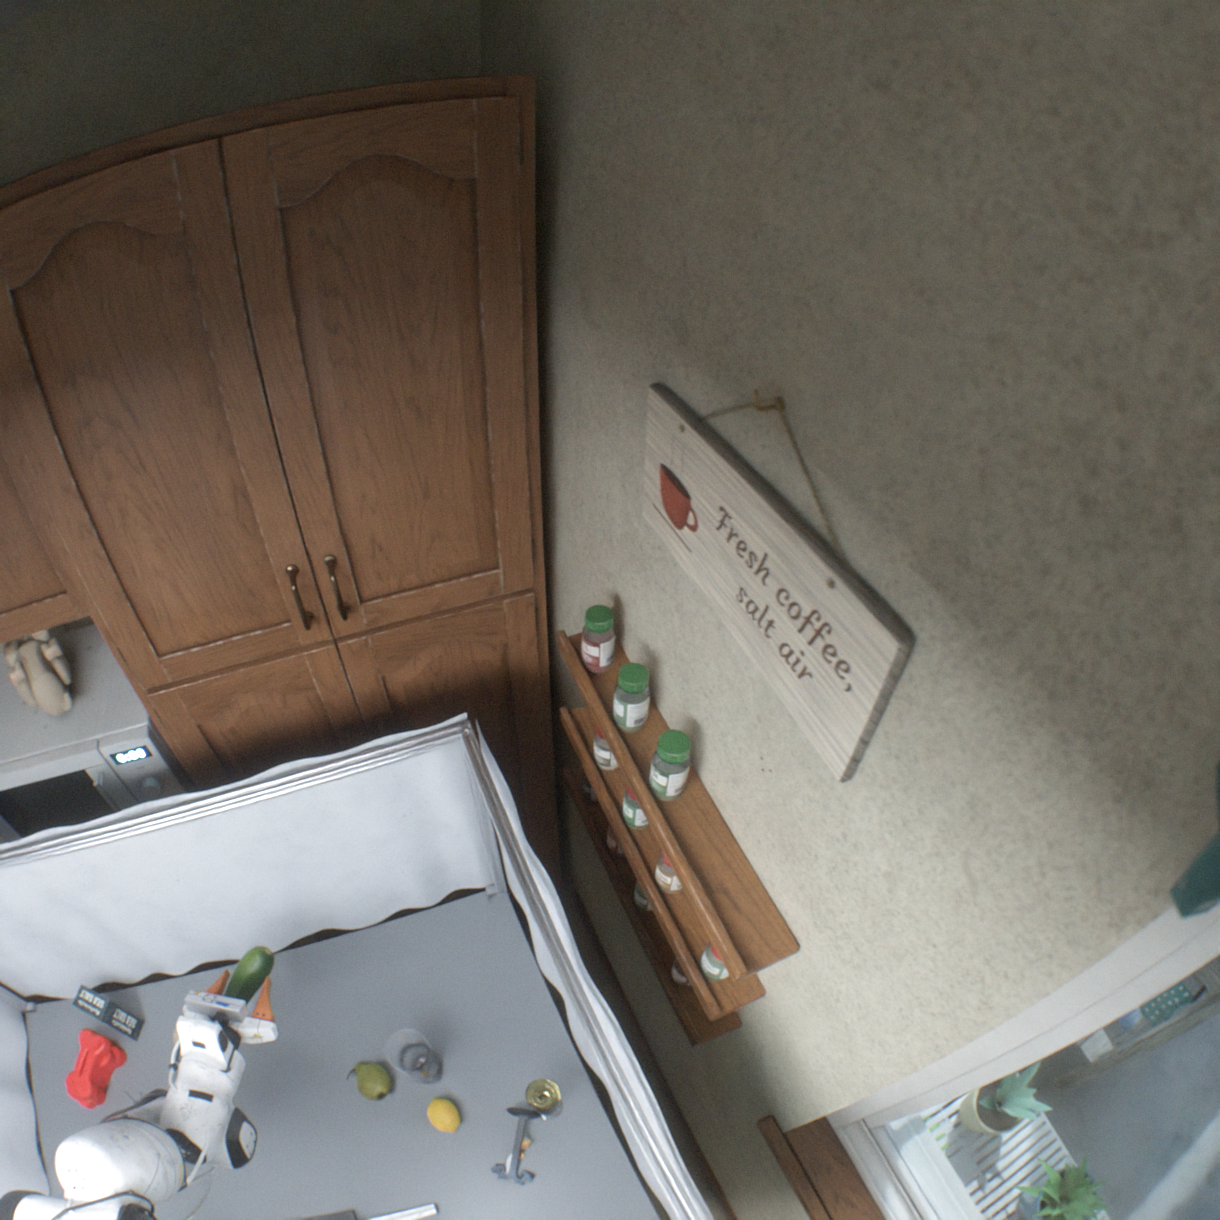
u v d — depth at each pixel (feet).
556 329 3.224
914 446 1.351
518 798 5.435
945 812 1.510
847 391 1.499
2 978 3.132
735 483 1.972
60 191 1.740
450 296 2.766
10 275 1.822
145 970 3.700
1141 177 0.696
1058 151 0.807
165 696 3.412
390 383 2.914
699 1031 3.155
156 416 2.513
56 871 2.775
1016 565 1.175
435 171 2.379
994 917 1.391
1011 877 1.324
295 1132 3.163
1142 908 0.985
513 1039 3.777
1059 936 1.197
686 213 1.888
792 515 1.792
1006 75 0.822
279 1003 3.774
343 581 3.471
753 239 1.640
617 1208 3.019
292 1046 3.575
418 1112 3.377
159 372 2.406
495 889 4.475
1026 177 0.885
